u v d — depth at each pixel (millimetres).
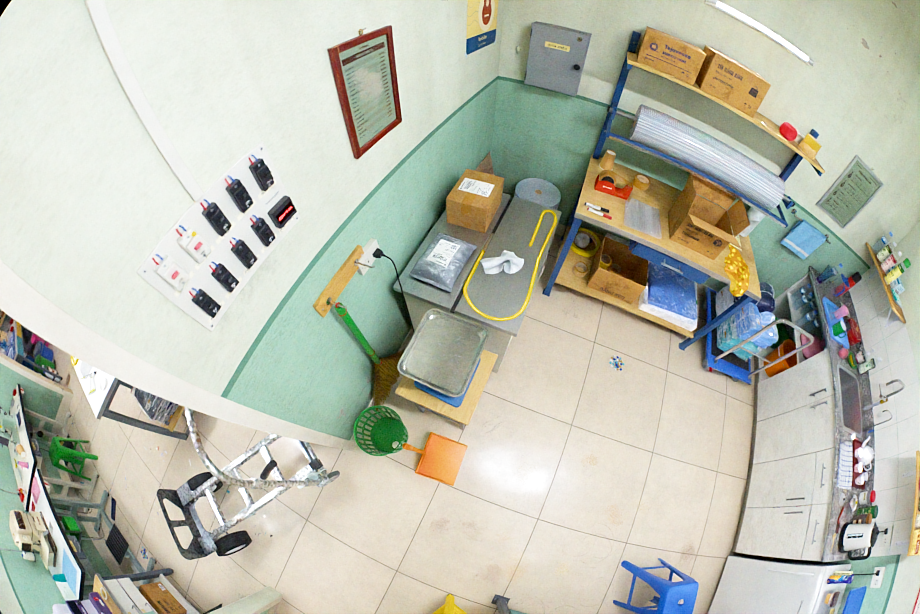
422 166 1219
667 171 1578
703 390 1831
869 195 752
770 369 1716
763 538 1022
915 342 540
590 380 1878
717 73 805
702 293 2217
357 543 1378
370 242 1066
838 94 553
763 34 624
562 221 2331
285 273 734
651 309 1881
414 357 1066
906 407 519
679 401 1799
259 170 499
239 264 567
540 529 1449
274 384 827
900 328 685
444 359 1066
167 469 1416
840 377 1058
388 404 1783
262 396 784
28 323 142
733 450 1603
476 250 1396
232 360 636
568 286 2011
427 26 763
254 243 589
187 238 406
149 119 249
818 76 577
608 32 1061
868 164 651
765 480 1268
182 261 424
